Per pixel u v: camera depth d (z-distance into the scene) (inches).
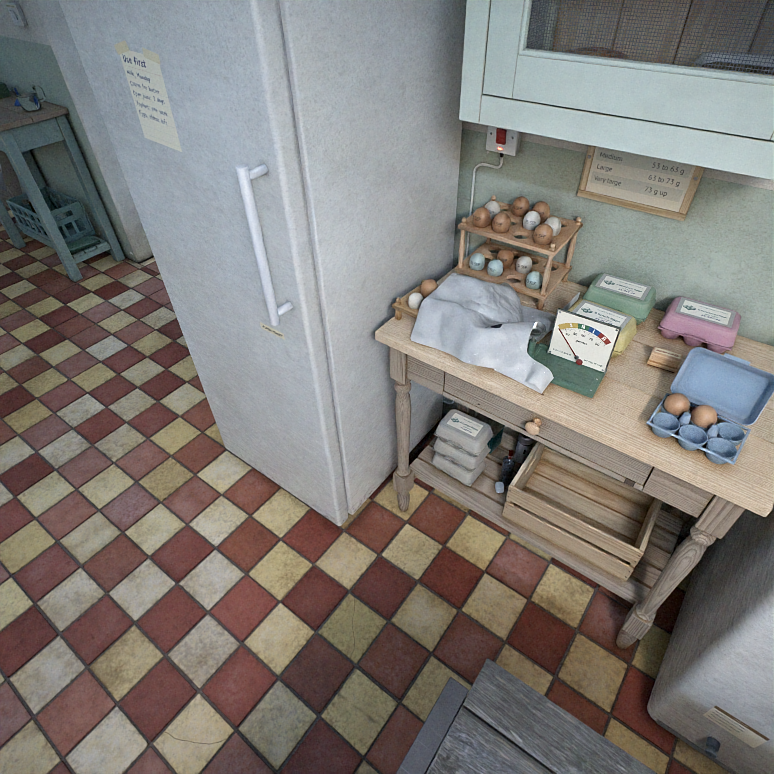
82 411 88.12
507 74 35.40
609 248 52.35
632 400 42.98
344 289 47.98
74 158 108.50
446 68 46.95
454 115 51.05
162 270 57.19
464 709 26.83
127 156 48.01
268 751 52.06
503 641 59.36
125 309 110.34
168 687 56.53
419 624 60.84
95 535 70.51
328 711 54.52
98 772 51.11
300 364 50.25
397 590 63.93
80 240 120.63
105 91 44.17
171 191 46.78
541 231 48.24
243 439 71.91
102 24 39.31
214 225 45.61
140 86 40.74
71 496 75.35
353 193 43.55
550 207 53.70
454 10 44.56
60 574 66.50
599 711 53.93
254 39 31.27
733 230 44.81
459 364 46.82
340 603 63.02
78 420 86.57
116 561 67.64
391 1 38.29
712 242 46.34
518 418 47.11
